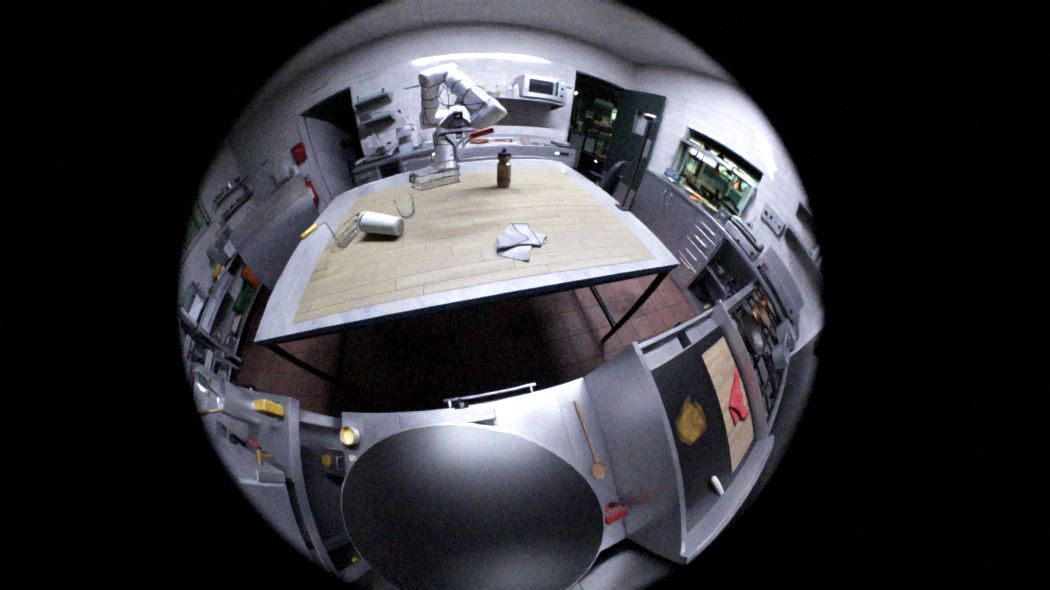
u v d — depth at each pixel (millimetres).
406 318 523
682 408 316
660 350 435
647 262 621
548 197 870
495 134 1956
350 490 201
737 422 228
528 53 1066
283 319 435
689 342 448
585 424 521
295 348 1168
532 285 534
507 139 1766
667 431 248
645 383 328
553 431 498
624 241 686
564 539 163
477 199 834
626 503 302
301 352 1159
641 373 342
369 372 1152
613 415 443
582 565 111
